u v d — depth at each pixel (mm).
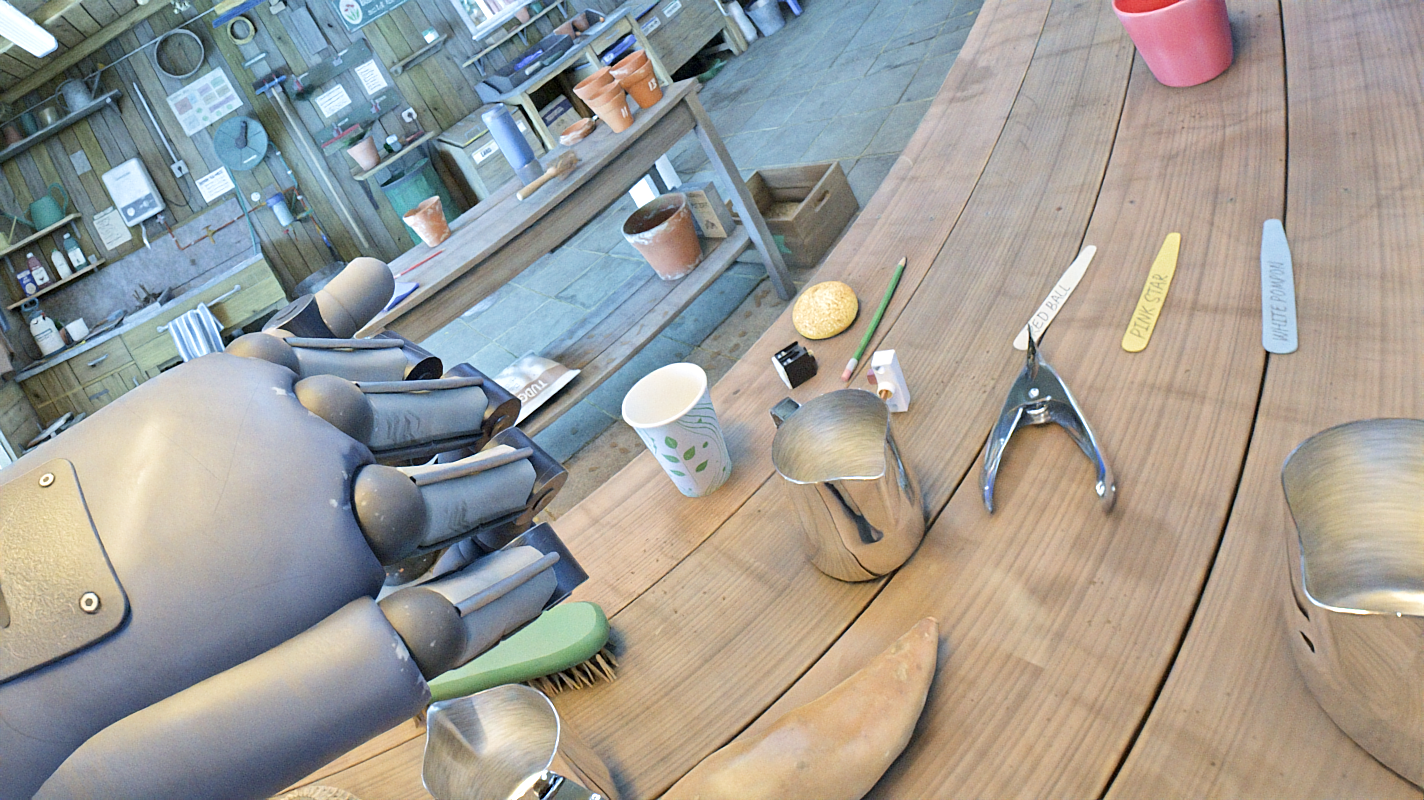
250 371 97
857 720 96
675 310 1375
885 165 1462
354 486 74
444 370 2428
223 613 56
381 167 3669
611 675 233
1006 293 256
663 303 1450
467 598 59
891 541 169
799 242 1394
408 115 4052
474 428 106
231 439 81
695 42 3772
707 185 1567
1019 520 126
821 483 206
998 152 376
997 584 110
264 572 61
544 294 2566
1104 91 281
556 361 1545
